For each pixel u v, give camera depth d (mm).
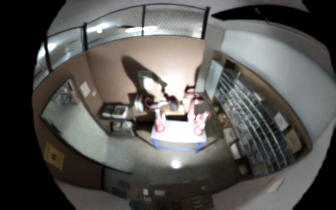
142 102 1814
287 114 834
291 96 715
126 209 356
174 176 1541
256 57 1467
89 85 1172
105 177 980
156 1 780
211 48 2902
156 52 1334
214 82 3124
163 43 1253
